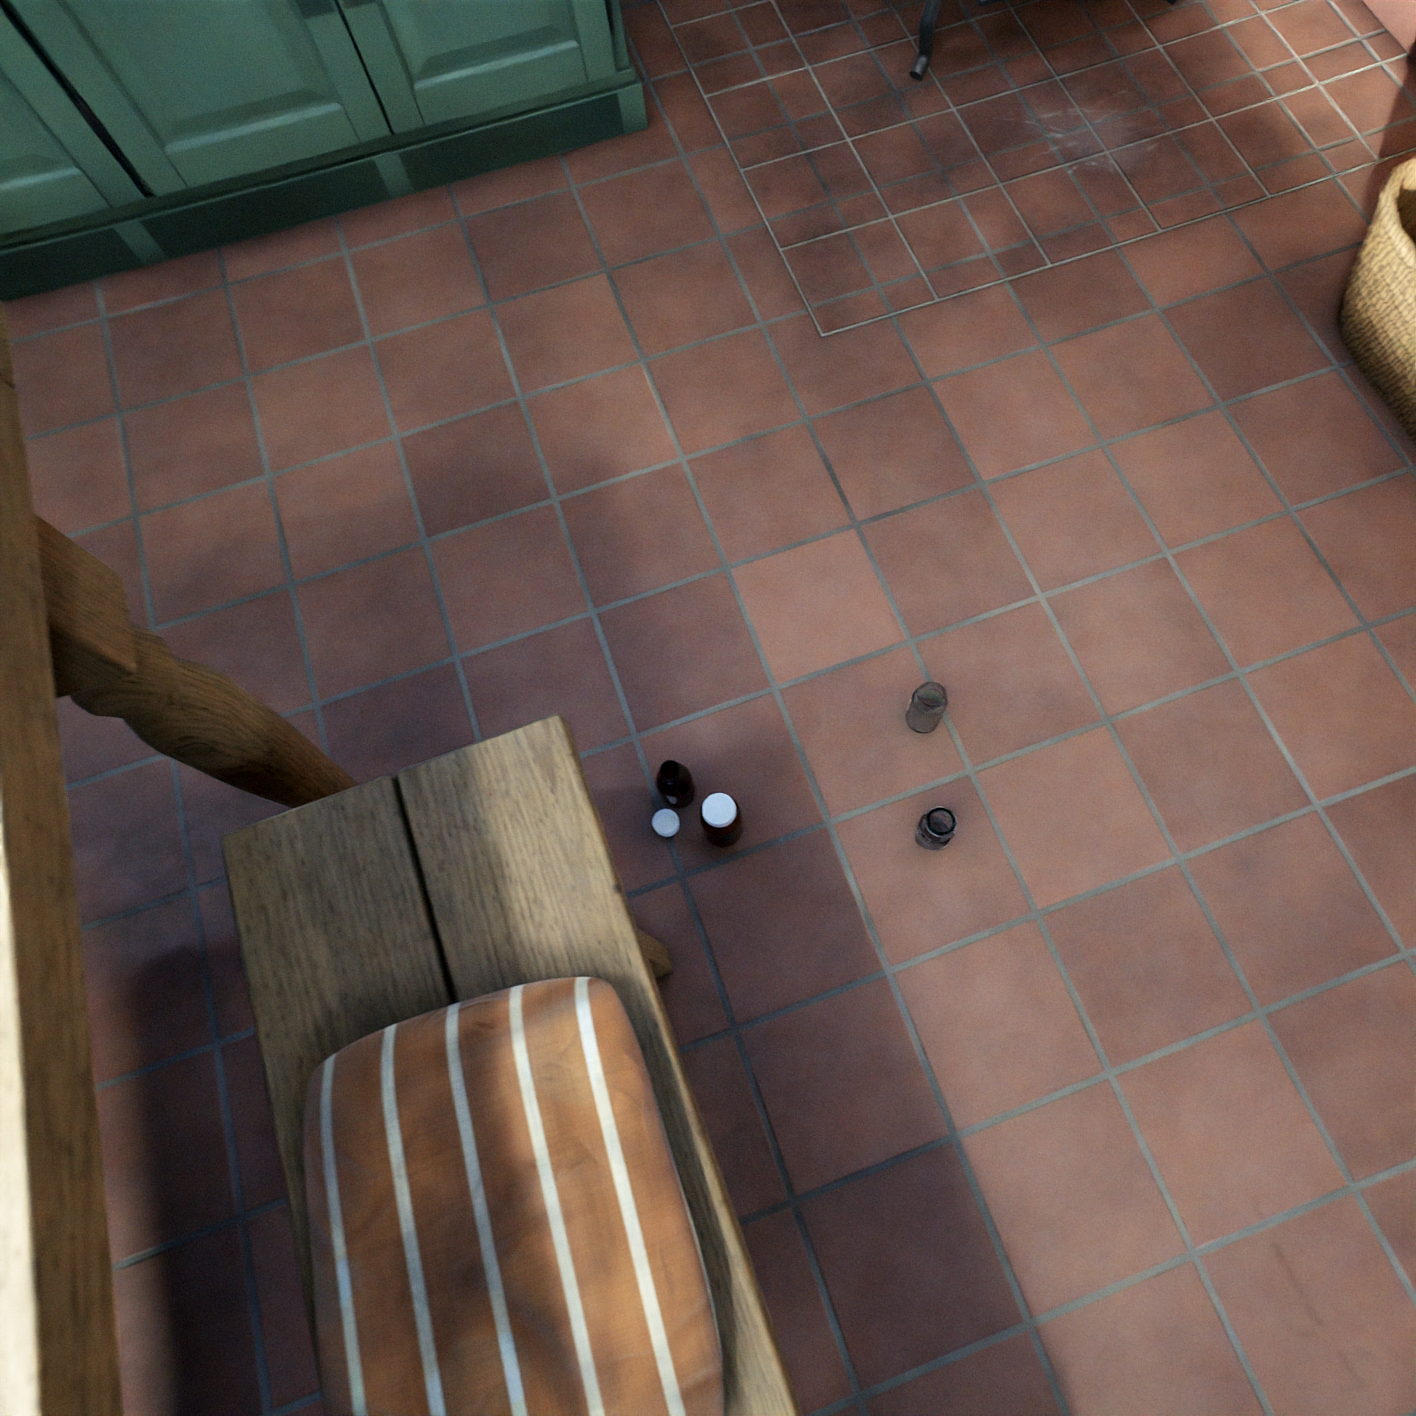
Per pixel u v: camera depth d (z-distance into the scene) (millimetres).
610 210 1540
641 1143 598
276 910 702
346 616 1293
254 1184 1050
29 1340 339
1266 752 1194
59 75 1274
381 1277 563
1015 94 1600
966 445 1364
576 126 1554
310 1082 630
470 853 714
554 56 1437
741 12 1688
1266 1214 1015
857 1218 1024
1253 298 1444
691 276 1487
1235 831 1160
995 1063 1075
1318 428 1360
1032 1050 1079
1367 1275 994
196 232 1498
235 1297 1013
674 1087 653
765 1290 1002
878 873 1153
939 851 1161
